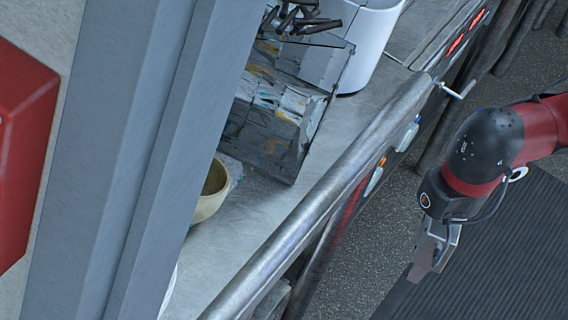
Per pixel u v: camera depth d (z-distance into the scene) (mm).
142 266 971
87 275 851
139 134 774
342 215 2271
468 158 1750
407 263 2971
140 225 867
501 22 2796
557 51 3705
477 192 1792
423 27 2173
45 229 844
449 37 2256
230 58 855
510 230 3137
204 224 1737
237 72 892
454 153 1771
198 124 880
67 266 855
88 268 845
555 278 3069
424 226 1889
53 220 834
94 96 742
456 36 2330
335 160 1893
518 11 3785
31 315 914
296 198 1818
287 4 1708
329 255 2357
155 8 677
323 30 1659
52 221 835
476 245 3068
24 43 755
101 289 904
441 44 2230
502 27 2806
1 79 734
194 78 765
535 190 3261
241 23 831
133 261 894
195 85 775
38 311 906
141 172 824
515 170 1781
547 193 3266
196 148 912
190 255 1693
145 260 969
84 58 728
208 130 913
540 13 3690
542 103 1804
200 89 835
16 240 842
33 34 746
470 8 2327
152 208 852
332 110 1966
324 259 2364
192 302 1642
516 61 3616
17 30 752
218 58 830
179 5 703
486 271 3018
